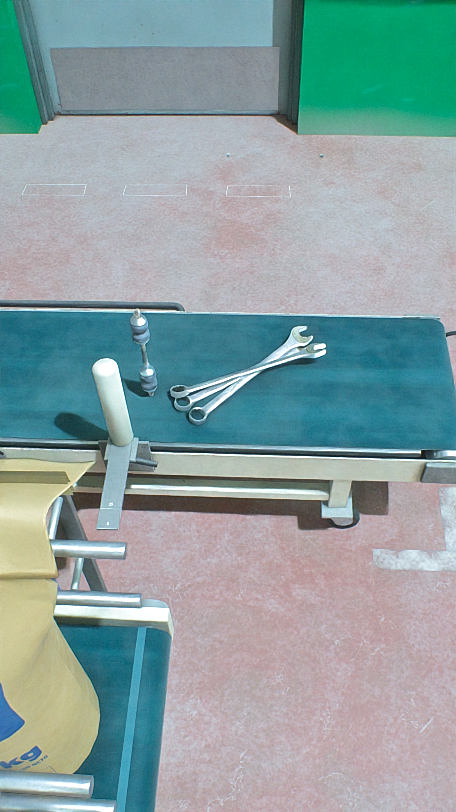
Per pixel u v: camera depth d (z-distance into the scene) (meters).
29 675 0.753
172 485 1.573
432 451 1.433
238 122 2.759
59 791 0.723
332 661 1.485
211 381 1.503
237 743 1.391
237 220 2.386
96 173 2.573
